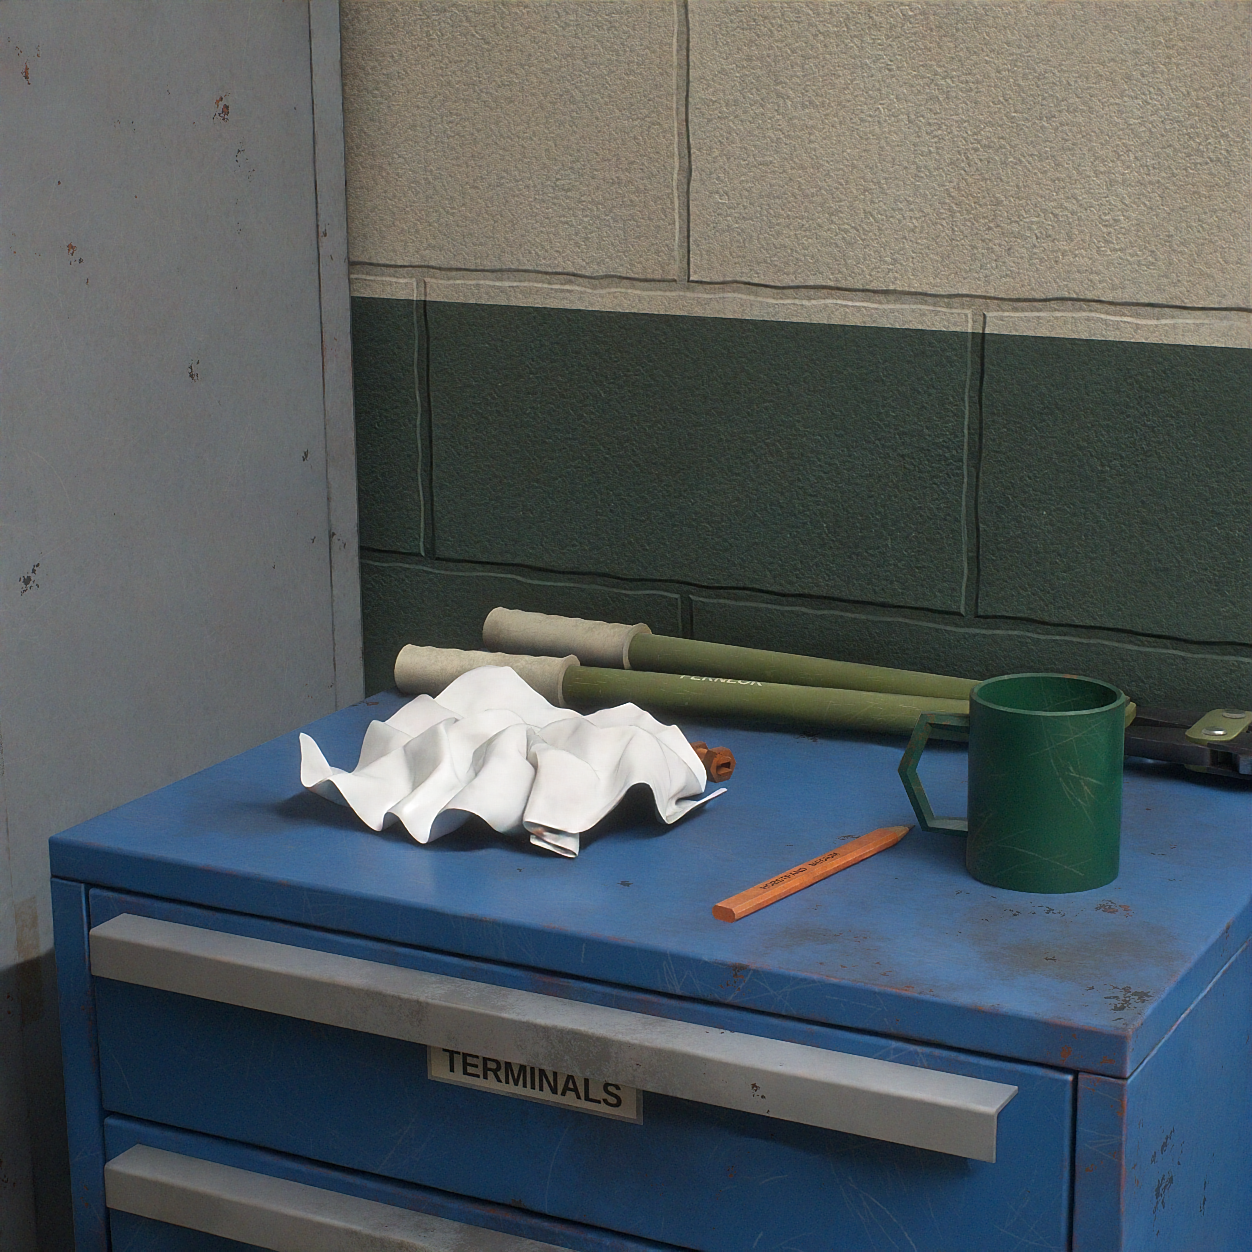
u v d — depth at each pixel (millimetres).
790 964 1287
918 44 1642
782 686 1661
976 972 1274
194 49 1695
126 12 1633
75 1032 1511
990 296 1656
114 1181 1480
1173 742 1549
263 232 1780
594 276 1785
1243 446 1601
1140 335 1616
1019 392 1661
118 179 1643
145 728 1724
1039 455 1664
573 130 1768
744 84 1703
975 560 1699
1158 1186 1273
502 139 1795
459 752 1517
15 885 1627
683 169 1736
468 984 1365
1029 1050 1228
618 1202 1357
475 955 1366
